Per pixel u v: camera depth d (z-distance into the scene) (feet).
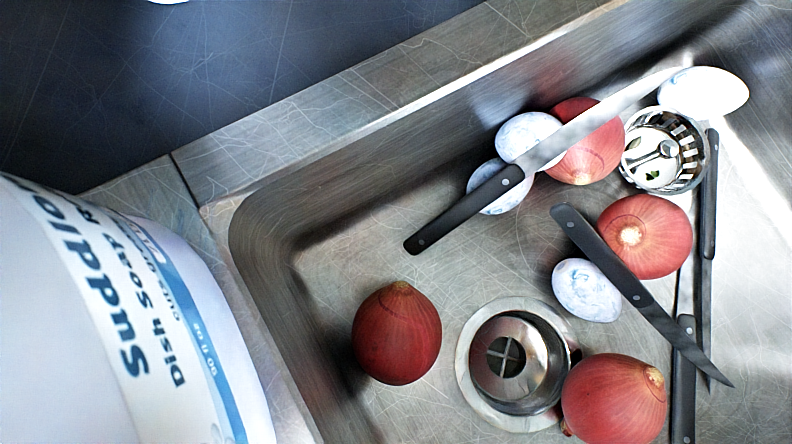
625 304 1.423
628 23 0.956
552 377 1.459
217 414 0.456
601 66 1.240
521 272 1.414
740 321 1.437
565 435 1.364
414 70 0.750
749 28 1.324
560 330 1.404
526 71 0.890
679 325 1.405
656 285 1.436
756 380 1.417
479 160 1.427
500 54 0.764
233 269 0.695
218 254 0.689
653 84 1.048
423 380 1.349
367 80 0.742
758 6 1.283
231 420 0.488
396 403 1.326
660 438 1.376
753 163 1.472
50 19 0.728
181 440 0.365
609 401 1.164
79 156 0.704
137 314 0.385
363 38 0.762
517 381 1.487
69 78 0.718
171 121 0.721
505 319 1.503
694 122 1.418
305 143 0.721
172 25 0.741
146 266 0.457
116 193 0.690
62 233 0.346
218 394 0.480
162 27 0.739
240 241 0.779
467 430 1.344
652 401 1.154
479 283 1.400
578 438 1.363
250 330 0.678
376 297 1.182
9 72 0.713
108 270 0.377
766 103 1.374
